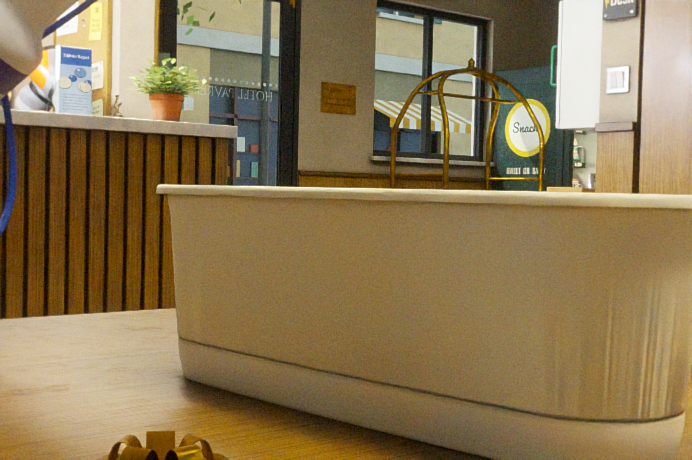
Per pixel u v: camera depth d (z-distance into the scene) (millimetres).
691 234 450
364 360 531
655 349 447
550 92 7078
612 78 3290
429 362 499
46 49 3705
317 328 556
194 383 652
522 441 465
